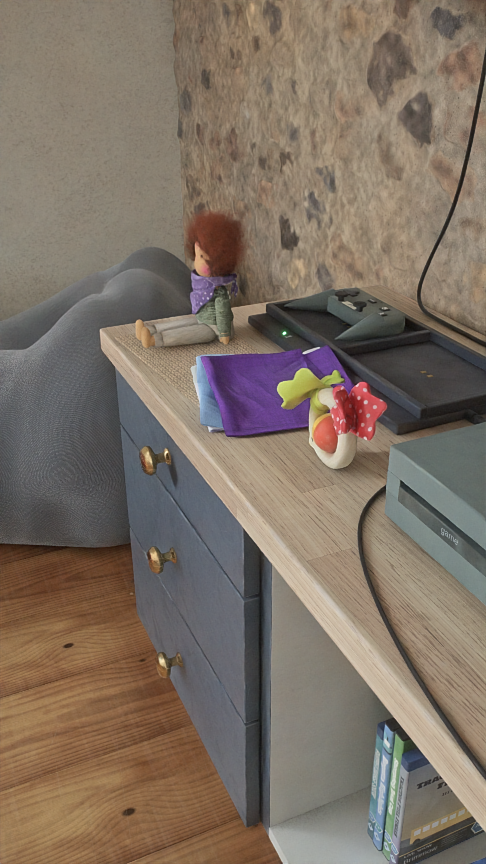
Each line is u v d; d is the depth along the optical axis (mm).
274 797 911
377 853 901
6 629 1375
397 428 784
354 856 898
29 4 1753
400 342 957
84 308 1429
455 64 1032
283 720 860
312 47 1338
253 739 884
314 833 923
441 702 488
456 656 522
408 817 842
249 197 1682
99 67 1865
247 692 848
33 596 1451
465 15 1005
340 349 922
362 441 778
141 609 1244
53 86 1842
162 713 1209
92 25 1822
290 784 913
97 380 1380
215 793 1086
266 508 677
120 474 1418
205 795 1083
